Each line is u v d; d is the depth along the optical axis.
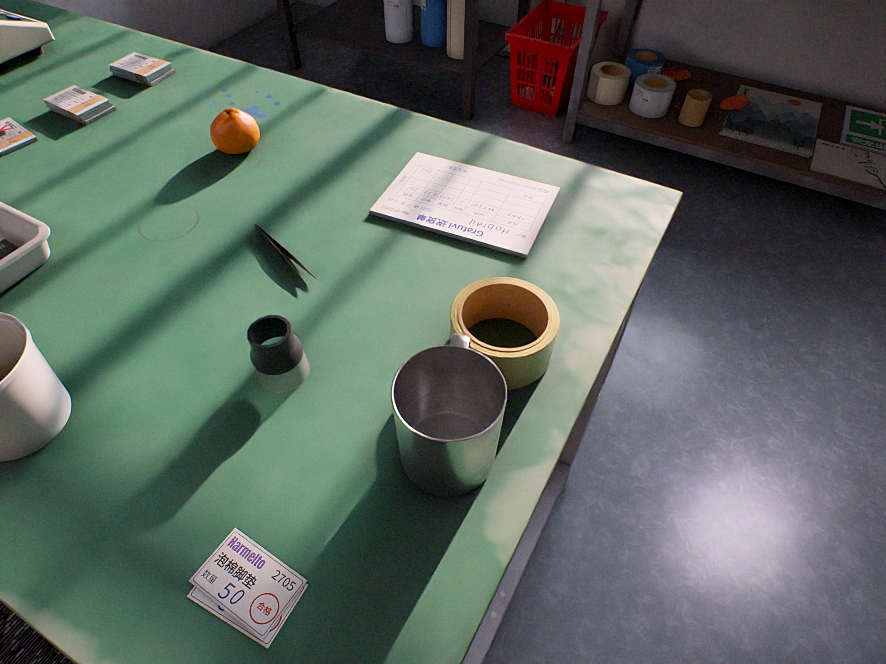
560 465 1.163
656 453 1.345
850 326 1.606
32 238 0.603
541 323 0.517
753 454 1.345
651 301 1.664
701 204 1.963
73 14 1.022
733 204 1.964
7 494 0.433
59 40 0.952
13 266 0.564
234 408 0.484
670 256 1.791
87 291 0.573
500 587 1.009
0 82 0.856
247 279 0.585
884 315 1.634
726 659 1.067
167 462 0.451
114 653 0.364
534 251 0.615
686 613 1.119
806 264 1.771
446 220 0.638
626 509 1.256
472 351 0.409
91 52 0.922
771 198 1.988
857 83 2.121
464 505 0.430
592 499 1.271
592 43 1.926
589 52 1.936
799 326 1.605
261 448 0.460
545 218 0.646
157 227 0.638
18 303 0.562
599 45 2.493
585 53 1.942
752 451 1.350
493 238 0.619
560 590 1.146
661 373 1.497
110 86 0.848
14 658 0.921
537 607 1.125
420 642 0.370
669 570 1.172
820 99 2.163
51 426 0.457
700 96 2.015
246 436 0.467
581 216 0.654
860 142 1.959
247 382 0.502
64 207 0.660
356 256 0.608
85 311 0.555
